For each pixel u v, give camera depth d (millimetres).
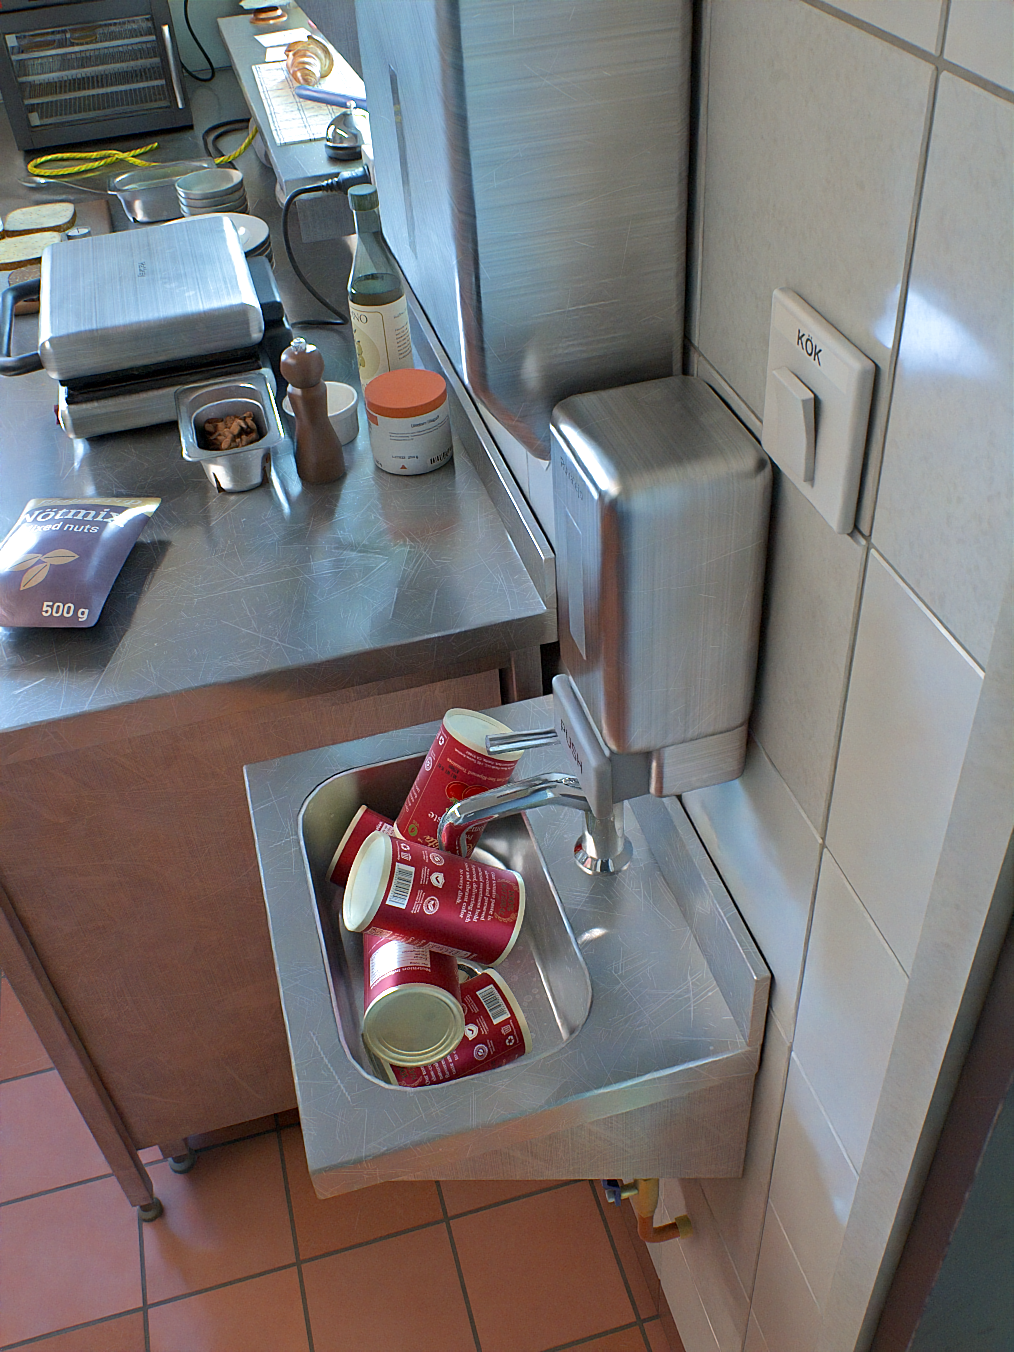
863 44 468
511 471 1277
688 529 627
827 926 706
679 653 679
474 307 659
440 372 1466
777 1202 925
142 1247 1657
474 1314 1565
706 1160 964
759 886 807
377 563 1259
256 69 2000
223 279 1477
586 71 597
